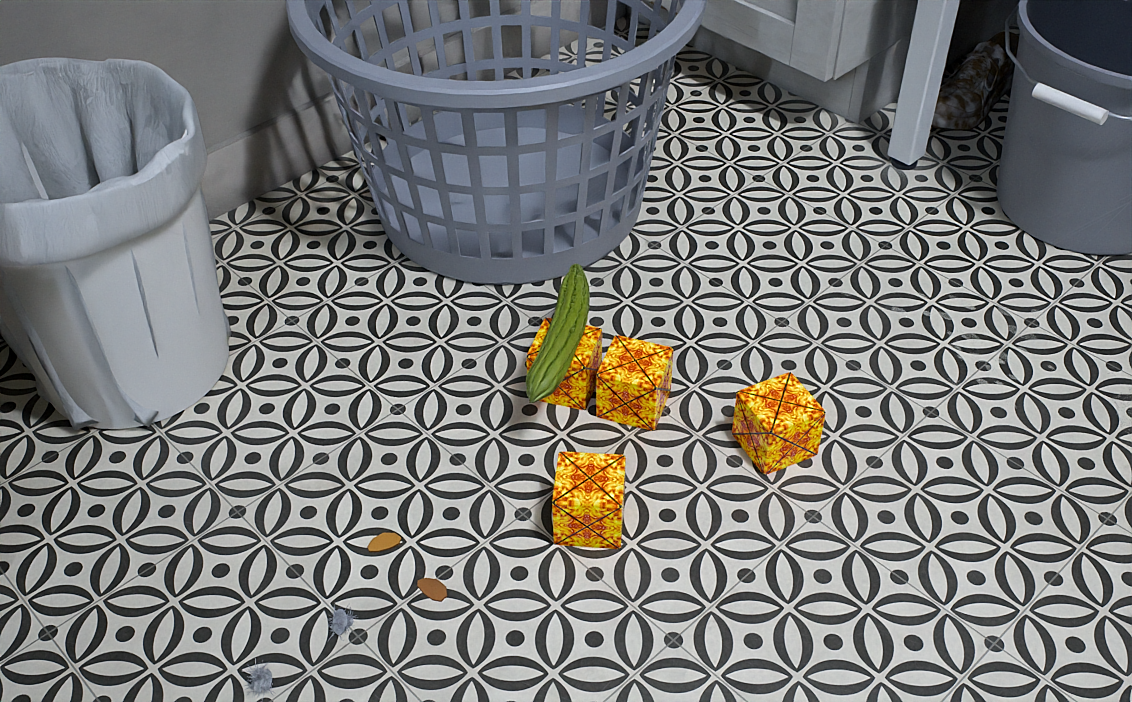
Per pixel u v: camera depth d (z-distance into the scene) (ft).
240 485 3.858
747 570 3.577
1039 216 4.617
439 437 3.994
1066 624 3.419
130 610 3.515
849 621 3.440
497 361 4.255
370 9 4.720
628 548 3.644
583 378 3.961
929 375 4.162
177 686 3.329
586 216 4.847
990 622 3.428
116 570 3.622
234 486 3.855
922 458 3.885
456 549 3.654
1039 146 4.441
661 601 3.502
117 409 3.958
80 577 3.605
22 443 4.011
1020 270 4.565
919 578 3.544
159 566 3.629
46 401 4.153
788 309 4.428
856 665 3.335
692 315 4.414
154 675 3.355
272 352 4.312
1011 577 3.540
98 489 3.857
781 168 5.085
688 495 3.791
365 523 3.735
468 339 4.342
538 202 4.923
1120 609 3.452
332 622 3.452
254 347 4.333
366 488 3.838
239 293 4.555
